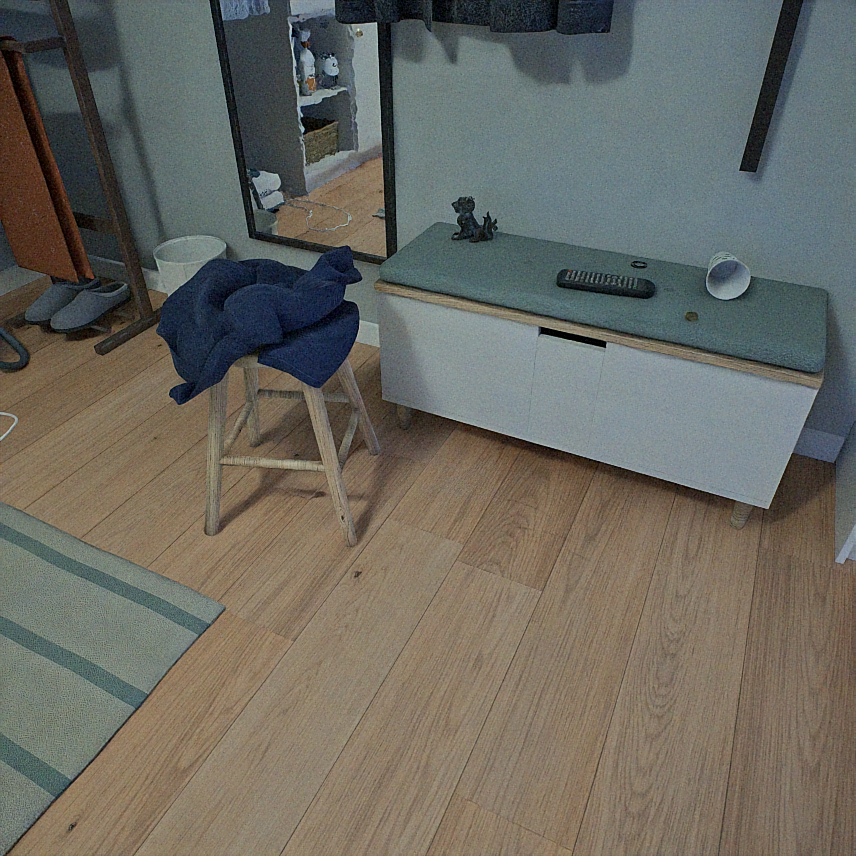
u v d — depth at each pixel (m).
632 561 1.400
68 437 1.732
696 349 1.261
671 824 0.996
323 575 1.371
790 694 1.162
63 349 2.081
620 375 1.359
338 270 1.292
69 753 1.070
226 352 1.149
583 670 1.199
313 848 0.971
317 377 1.213
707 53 1.316
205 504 1.536
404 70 1.595
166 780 1.047
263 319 1.137
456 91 1.569
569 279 1.366
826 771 1.058
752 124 1.308
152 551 1.423
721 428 1.325
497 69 1.503
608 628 1.269
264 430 1.755
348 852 0.967
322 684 1.177
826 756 1.076
